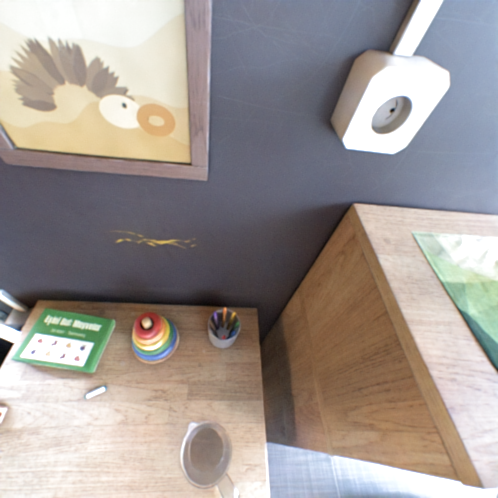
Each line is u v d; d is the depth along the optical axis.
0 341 0.594
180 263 0.542
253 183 0.371
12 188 0.368
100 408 0.508
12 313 0.706
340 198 0.398
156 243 0.483
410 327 0.269
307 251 0.514
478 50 0.245
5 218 0.419
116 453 0.469
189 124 0.271
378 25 0.227
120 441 0.480
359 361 0.352
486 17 0.225
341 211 0.421
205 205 0.405
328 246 0.472
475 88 0.272
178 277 0.590
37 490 0.428
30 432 0.473
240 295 0.674
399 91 0.228
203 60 0.223
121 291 0.644
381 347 0.309
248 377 0.581
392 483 0.879
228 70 0.253
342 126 0.265
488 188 0.386
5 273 0.563
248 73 0.255
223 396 0.550
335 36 0.233
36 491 0.428
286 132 0.307
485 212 0.430
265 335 0.962
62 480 0.439
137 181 0.363
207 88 0.242
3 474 0.435
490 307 0.299
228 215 0.425
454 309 0.291
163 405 0.525
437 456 0.229
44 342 0.538
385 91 0.228
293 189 0.381
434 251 0.348
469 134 0.314
